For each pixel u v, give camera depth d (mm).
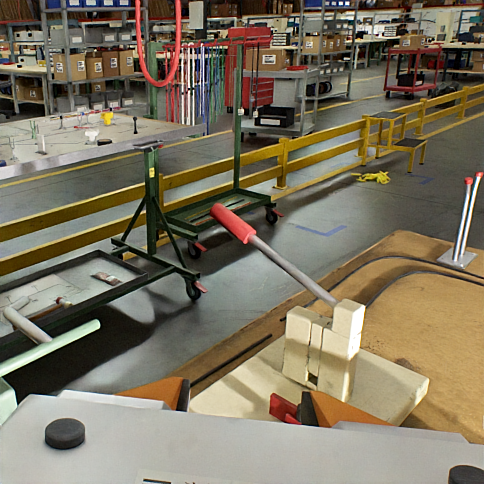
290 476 68
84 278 2703
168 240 3564
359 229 3634
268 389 746
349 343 672
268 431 79
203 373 848
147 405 101
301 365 742
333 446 76
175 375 845
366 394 728
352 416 111
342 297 1064
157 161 3307
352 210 3998
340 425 96
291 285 2900
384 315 993
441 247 1275
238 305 2715
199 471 69
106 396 105
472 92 7475
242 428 80
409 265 1189
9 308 585
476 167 5005
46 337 527
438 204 4059
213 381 828
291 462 72
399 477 69
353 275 1153
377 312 1004
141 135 2229
